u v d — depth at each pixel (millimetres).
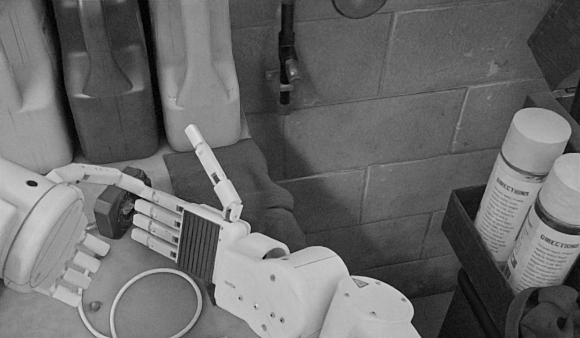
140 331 720
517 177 702
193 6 781
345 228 1571
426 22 1188
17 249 399
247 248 650
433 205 1592
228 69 914
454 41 1237
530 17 1241
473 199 835
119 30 843
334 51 1184
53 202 412
